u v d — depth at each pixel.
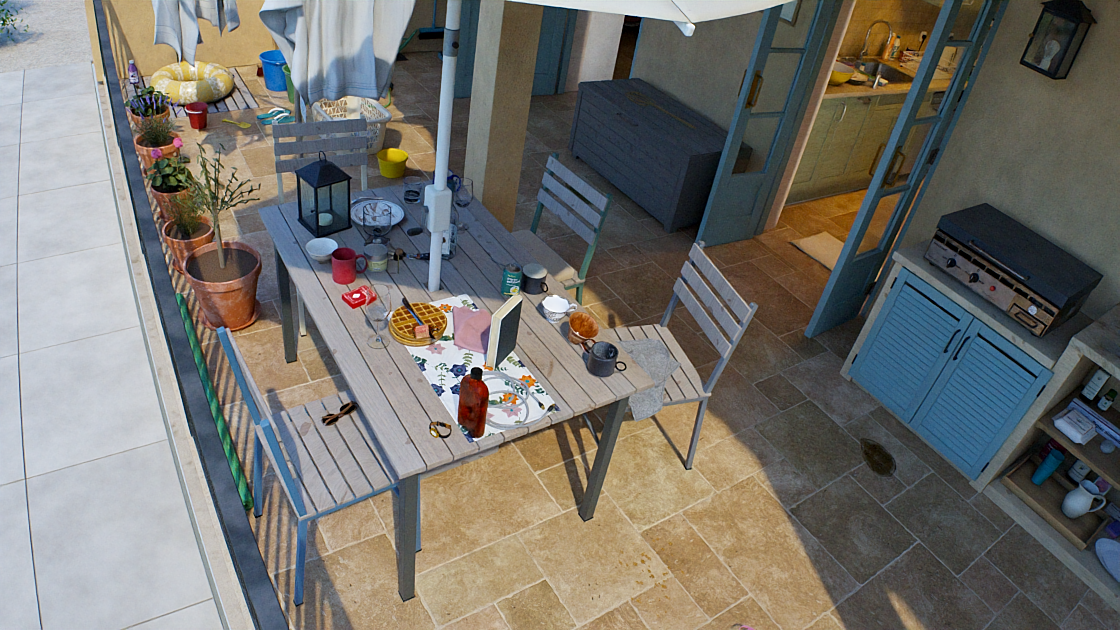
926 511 2.903
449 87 1.988
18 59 5.787
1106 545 2.753
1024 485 3.006
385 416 1.920
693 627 2.338
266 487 2.521
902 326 3.198
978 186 3.289
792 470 2.995
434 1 6.250
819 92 4.163
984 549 2.768
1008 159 3.131
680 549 2.592
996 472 2.941
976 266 2.874
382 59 3.564
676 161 4.223
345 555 2.359
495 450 2.810
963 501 2.977
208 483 2.328
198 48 5.399
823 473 3.005
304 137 4.783
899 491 2.978
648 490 2.798
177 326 1.694
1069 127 2.858
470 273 2.514
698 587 2.470
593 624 2.299
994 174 3.207
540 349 2.244
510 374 2.129
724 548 2.622
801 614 2.430
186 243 3.264
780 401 3.345
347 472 2.092
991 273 3.063
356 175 4.460
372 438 2.213
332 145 3.148
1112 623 2.514
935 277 2.994
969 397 2.965
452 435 1.904
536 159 5.022
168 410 2.770
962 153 3.320
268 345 3.115
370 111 5.277
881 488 2.979
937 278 2.990
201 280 2.969
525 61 3.046
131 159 2.301
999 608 2.534
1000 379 2.833
